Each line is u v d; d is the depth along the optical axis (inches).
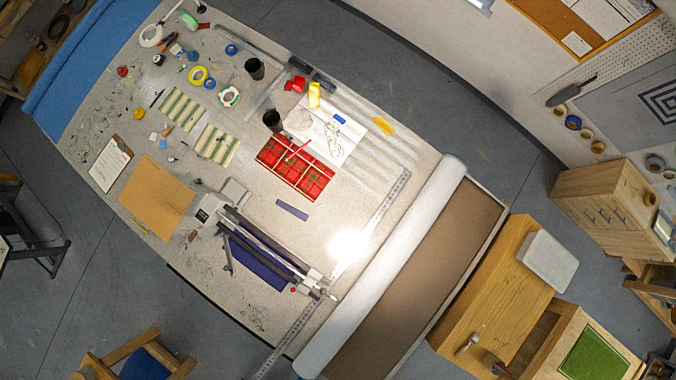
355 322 53.92
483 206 61.18
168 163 60.87
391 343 58.73
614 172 69.10
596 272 95.36
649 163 58.99
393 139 61.98
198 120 61.68
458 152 97.76
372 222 60.49
